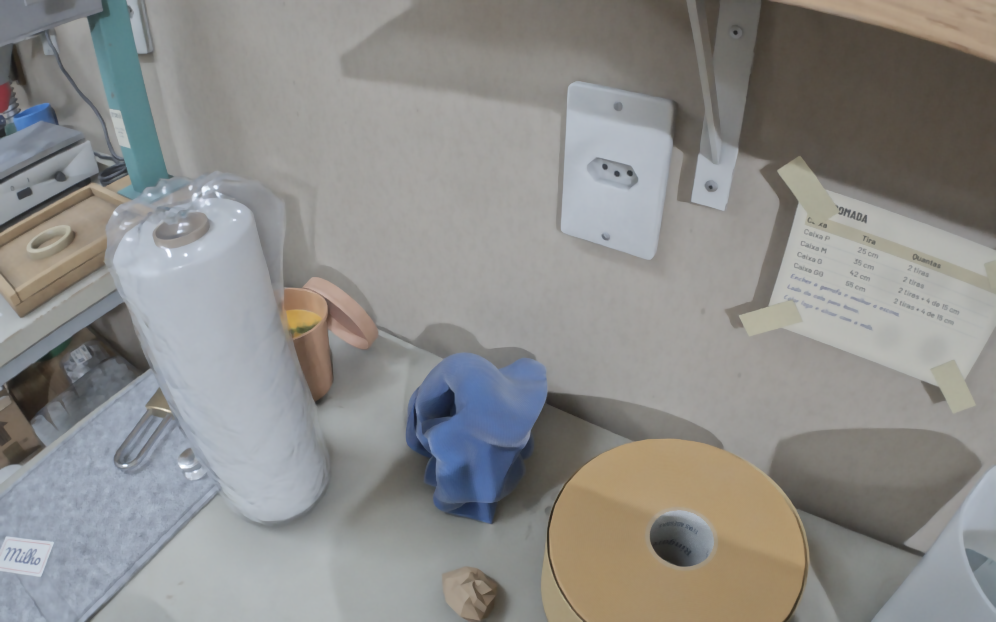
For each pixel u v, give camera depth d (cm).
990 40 9.5
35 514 42.2
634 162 37.4
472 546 43.1
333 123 52.5
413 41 42.6
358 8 43.4
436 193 50.3
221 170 68.3
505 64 39.6
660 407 49.3
